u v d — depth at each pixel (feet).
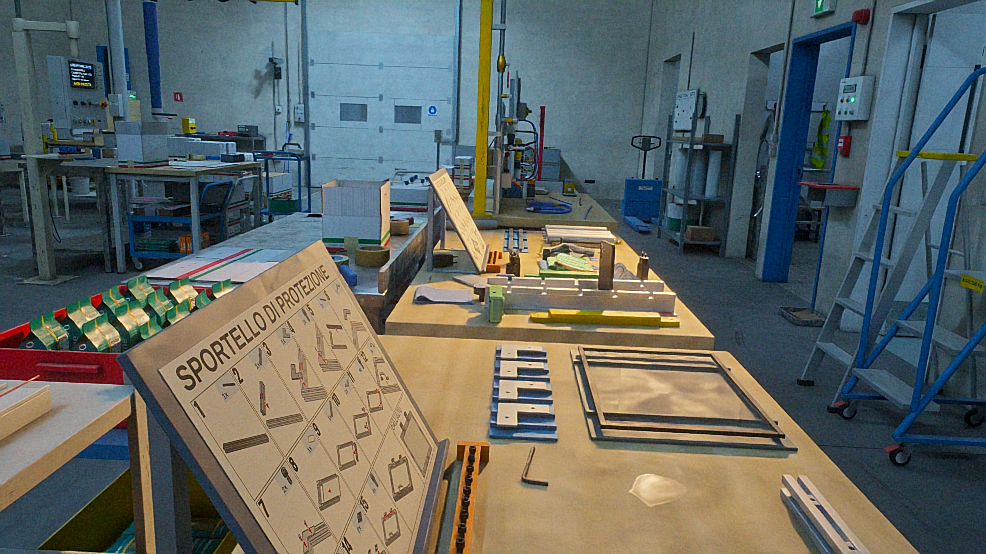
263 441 1.794
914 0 13.434
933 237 14.828
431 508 2.547
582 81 40.808
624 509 2.725
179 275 6.199
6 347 4.361
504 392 3.723
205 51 41.077
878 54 14.646
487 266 6.964
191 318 1.757
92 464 8.430
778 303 17.916
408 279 14.274
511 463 3.054
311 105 41.311
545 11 40.029
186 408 1.567
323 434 2.120
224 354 1.816
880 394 10.633
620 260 7.910
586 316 5.276
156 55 27.600
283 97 41.516
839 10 16.525
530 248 8.447
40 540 6.934
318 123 41.528
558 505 2.732
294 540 1.717
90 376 4.080
